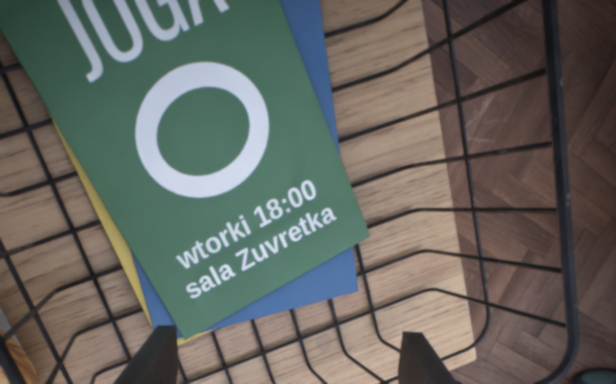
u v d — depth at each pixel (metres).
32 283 0.310
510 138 1.304
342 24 0.306
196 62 0.282
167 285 0.316
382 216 0.350
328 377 0.380
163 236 0.306
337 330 0.366
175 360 0.116
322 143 0.312
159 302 0.321
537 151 1.334
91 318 0.325
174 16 0.273
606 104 1.340
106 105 0.278
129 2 0.266
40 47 0.262
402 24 0.314
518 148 0.238
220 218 0.311
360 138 0.330
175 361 0.116
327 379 0.380
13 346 0.267
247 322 0.351
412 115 0.311
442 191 0.355
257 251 0.323
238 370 0.360
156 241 0.306
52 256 0.308
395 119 0.332
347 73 0.316
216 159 0.300
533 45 1.243
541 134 1.322
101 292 0.318
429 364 0.096
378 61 0.318
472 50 1.211
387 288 0.368
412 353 0.104
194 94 0.287
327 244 0.333
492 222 1.367
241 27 0.282
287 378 0.372
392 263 0.358
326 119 0.311
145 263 0.309
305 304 0.345
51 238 0.299
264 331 0.356
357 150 0.332
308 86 0.300
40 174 0.292
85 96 0.274
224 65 0.286
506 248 1.403
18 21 0.257
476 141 1.285
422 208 0.341
